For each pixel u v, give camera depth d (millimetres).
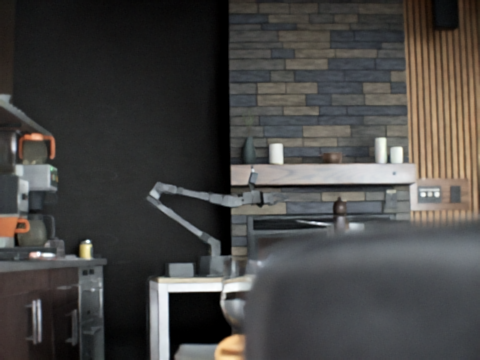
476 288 360
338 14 5868
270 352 380
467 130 6251
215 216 6209
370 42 5860
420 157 6236
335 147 5809
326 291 371
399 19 5878
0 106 4787
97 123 6234
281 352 379
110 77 6256
